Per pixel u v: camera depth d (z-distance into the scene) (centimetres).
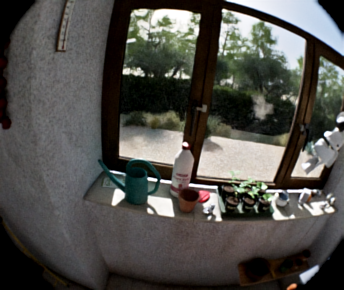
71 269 71.4
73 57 49.8
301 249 86.5
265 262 80.4
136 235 81.0
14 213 57.6
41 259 79.1
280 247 83.0
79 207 67.8
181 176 77.8
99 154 88.9
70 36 43.7
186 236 78.3
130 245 85.3
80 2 40.4
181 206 72.9
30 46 28.9
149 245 83.6
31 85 33.0
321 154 63.4
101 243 88.4
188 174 78.4
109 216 77.2
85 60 58.4
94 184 81.3
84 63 58.3
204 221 70.3
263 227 75.0
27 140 38.7
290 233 77.8
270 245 81.6
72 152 61.3
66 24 37.3
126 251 88.7
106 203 71.0
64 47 41.0
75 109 59.6
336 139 56.3
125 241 84.2
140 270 97.8
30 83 32.7
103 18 60.5
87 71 62.3
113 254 92.2
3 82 29.3
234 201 74.5
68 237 55.2
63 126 53.1
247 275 77.2
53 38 35.8
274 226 74.9
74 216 62.5
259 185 83.5
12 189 49.1
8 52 29.0
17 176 45.3
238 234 77.0
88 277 71.8
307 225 75.8
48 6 27.2
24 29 26.8
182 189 76.6
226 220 70.4
